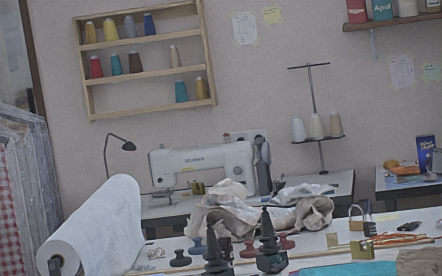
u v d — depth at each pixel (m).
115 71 6.002
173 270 4.021
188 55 6.024
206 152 5.698
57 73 6.116
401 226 4.116
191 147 5.748
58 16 6.070
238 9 5.959
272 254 3.813
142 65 6.059
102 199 4.013
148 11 6.005
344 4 5.895
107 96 6.104
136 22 6.021
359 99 5.958
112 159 6.152
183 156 5.713
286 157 6.045
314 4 5.912
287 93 5.995
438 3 5.703
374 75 5.931
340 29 5.916
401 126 5.954
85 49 5.983
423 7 5.853
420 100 5.923
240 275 3.874
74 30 5.975
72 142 6.163
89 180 6.184
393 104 5.942
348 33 5.914
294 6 5.925
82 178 6.186
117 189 4.180
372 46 5.906
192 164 5.711
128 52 6.057
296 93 5.990
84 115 6.134
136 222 4.259
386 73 5.923
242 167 5.675
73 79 6.111
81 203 6.208
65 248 3.517
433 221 4.181
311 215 4.256
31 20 6.090
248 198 5.679
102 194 4.074
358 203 5.914
